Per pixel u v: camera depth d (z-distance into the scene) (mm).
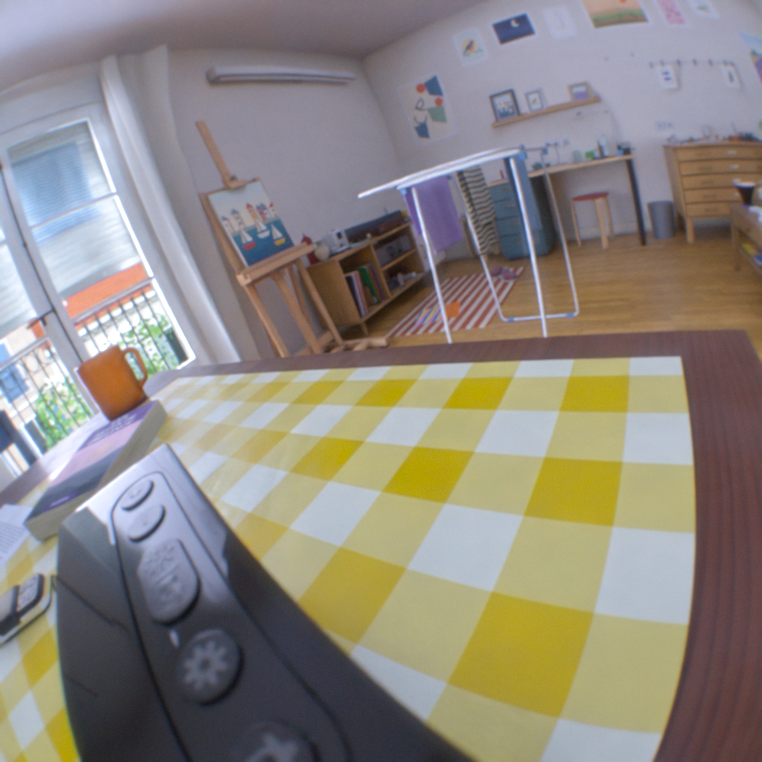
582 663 86
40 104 1204
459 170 1329
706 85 1853
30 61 934
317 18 2150
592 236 3274
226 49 2110
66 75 1275
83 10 847
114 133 1631
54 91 1245
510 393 220
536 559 124
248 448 275
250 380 414
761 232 1124
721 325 1365
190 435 338
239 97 2270
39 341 1431
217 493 234
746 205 1434
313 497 200
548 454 167
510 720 80
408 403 252
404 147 3736
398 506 173
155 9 1235
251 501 215
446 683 96
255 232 2133
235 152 2304
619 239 2970
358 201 3335
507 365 249
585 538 123
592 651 88
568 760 63
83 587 61
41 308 1426
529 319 2114
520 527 139
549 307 2180
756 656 57
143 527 73
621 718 67
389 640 116
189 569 57
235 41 2067
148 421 369
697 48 1660
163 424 396
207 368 549
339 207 3140
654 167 2600
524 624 105
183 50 1847
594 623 95
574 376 211
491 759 71
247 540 185
